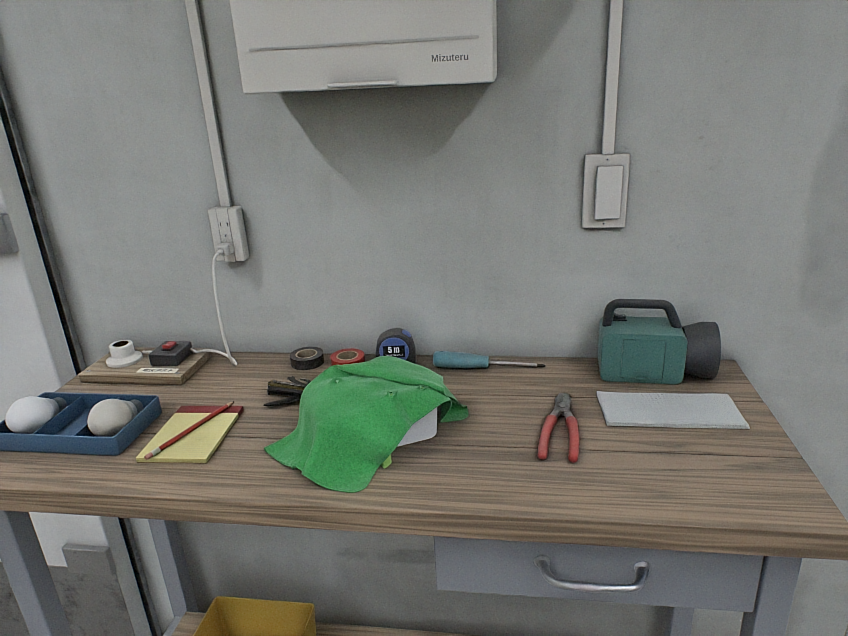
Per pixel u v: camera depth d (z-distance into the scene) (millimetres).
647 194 1037
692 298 1093
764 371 1125
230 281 1206
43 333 1220
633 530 750
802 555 730
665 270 1081
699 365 1021
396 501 805
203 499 828
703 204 1031
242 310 1227
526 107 1012
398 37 883
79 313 1282
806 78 941
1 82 1110
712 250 1057
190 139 1110
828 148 973
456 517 780
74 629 1541
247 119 1083
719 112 975
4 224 1121
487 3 851
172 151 1124
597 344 1150
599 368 1080
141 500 843
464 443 918
